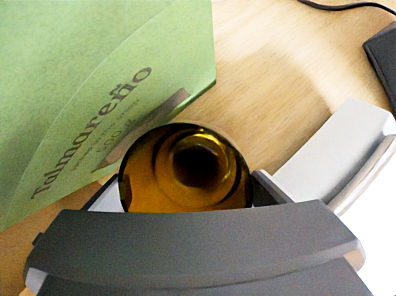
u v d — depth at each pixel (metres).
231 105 0.171
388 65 0.129
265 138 0.176
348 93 0.167
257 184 0.110
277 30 0.158
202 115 0.173
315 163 0.132
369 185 0.092
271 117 0.172
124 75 0.051
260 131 0.175
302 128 0.174
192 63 0.083
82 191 0.155
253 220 0.050
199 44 0.068
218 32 0.160
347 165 0.113
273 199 0.088
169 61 0.065
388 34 0.105
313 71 0.164
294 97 0.169
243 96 0.170
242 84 0.168
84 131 0.061
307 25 0.156
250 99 0.170
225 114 0.173
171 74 0.078
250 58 0.164
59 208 0.118
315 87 0.167
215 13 0.157
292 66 0.164
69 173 0.081
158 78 0.072
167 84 0.085
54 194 0.085
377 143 0.109
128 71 0.051
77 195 0.145
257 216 0.052
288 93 0.169
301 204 0.057
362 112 0.124
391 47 0.111
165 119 0.153
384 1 0.142
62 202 0.125
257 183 0.110
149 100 0.087
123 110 0.074
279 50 0.162
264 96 0.169
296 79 0.166
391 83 0.138
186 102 0.152
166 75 0.075
